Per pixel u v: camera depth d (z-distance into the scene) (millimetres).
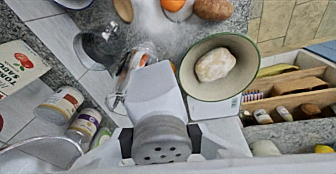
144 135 75
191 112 607
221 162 57
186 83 442
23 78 261
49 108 293
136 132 84
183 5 328
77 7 322
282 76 1037
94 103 398
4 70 240
